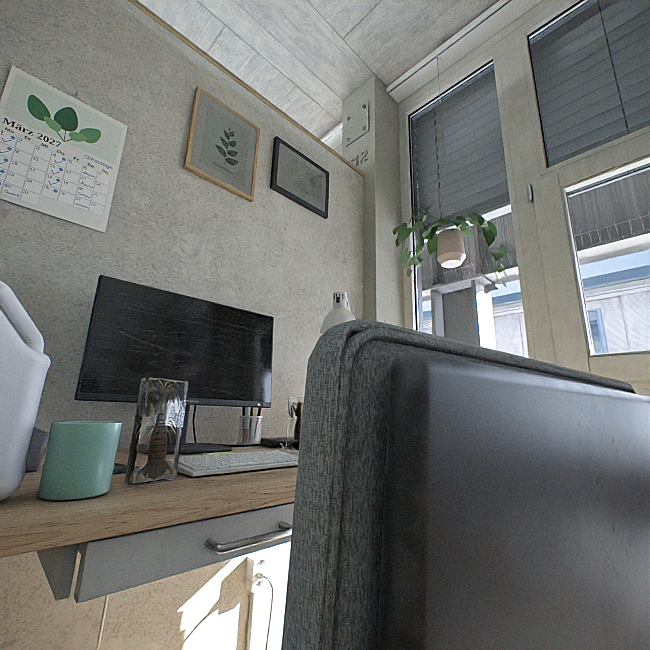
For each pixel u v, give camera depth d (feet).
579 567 0.613
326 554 0.427
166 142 4.221
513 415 0.532
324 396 0.469
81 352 3.276
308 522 0.446
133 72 4.072
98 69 3.800
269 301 4.929
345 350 0.483
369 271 6.510
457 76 7.041
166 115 4.278
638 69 5.260
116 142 3.789
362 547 0.444
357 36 6.824
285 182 5.450
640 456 0.887
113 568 1.258
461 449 0.446
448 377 0.445
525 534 0.517
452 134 7.465
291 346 5.078
